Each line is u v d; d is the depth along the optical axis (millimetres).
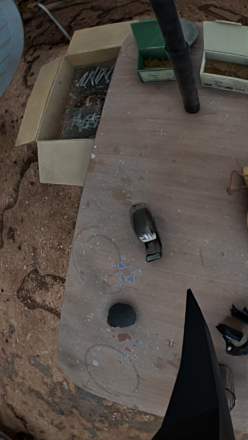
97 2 1516
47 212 1446
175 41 256
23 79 1650
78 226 509
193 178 443
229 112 428
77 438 1286
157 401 428
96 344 479
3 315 1521
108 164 498
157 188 463
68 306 504
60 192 1427
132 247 470
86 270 497
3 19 633
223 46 379
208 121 440
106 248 486
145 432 1150
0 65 902
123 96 501
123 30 617
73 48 672
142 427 1160
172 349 431
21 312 1468
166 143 464
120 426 1202
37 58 1637
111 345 469
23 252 1486
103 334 476
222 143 430
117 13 1439
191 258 435
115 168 493
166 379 428
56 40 1593
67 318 504
